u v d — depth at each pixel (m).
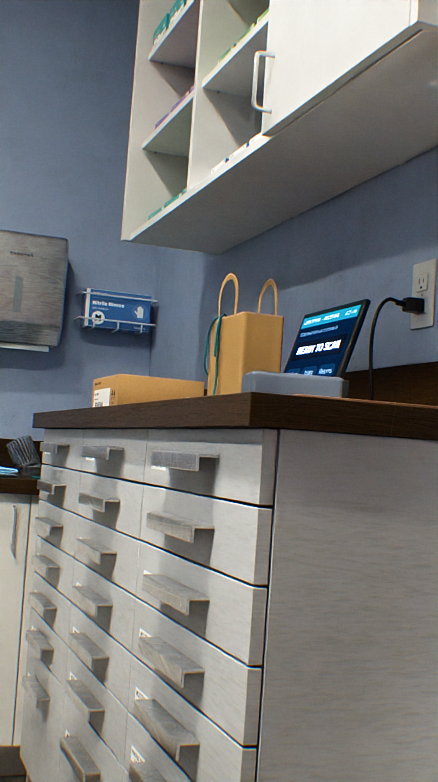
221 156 2.088
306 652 1.073
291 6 1.546
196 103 2.073
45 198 3.108
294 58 1.515
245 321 1.817
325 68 1.400
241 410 1.074
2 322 2.916
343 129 1.562
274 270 2.255
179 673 1.171
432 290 1.590
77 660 1.832
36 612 2.287
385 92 1.392
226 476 1.163
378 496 1.112
